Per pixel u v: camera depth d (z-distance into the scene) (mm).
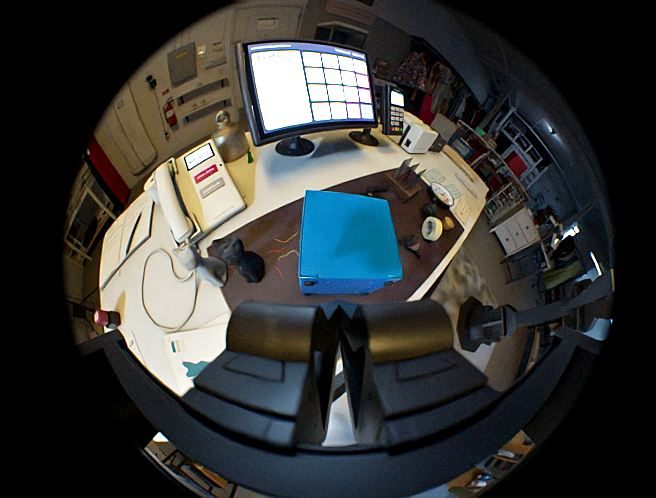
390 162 455
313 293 251
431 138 464
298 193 327
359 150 444
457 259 513
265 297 239
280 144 380
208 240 247
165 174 151
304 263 155
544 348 1456
